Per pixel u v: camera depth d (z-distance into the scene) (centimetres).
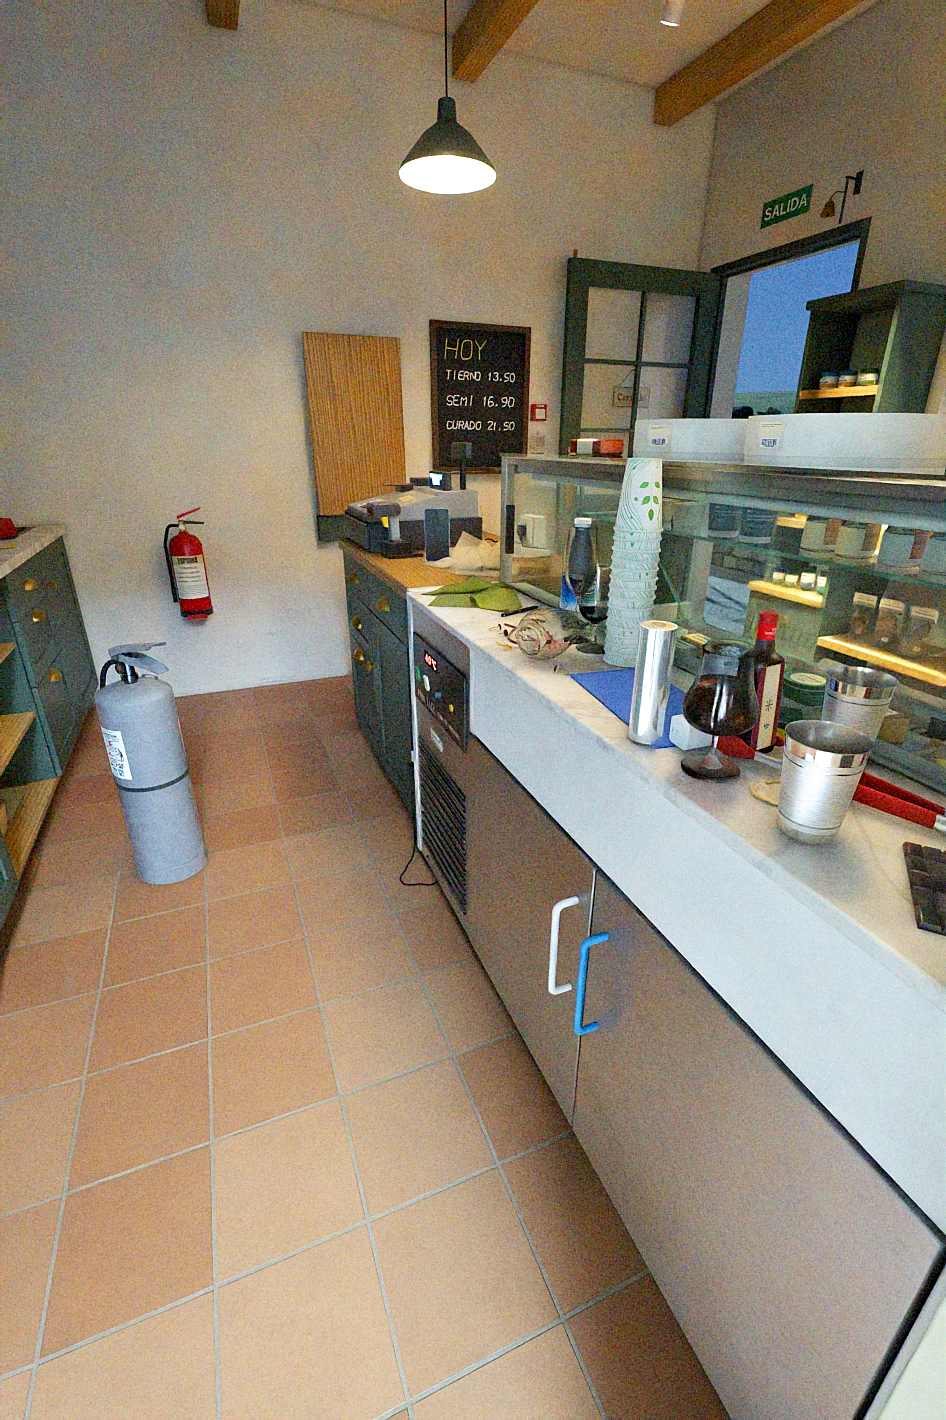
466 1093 132.3
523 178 307.8
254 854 208.0
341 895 189.6
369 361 303.0
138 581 307.6
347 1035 145.0
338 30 261.3
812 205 289.8
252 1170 117.9
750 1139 68.3
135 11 236.8
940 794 70.1
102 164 248.9
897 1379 55.0
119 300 266.3
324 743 284.1
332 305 296.7
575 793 95.2
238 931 175.4
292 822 225.5
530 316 332.8
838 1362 60.8
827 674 75.0
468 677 131.8
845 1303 58.9
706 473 95.8
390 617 194.7
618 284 327.8
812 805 59.0
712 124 332.5
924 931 50.4
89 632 307.5
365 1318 97.9
